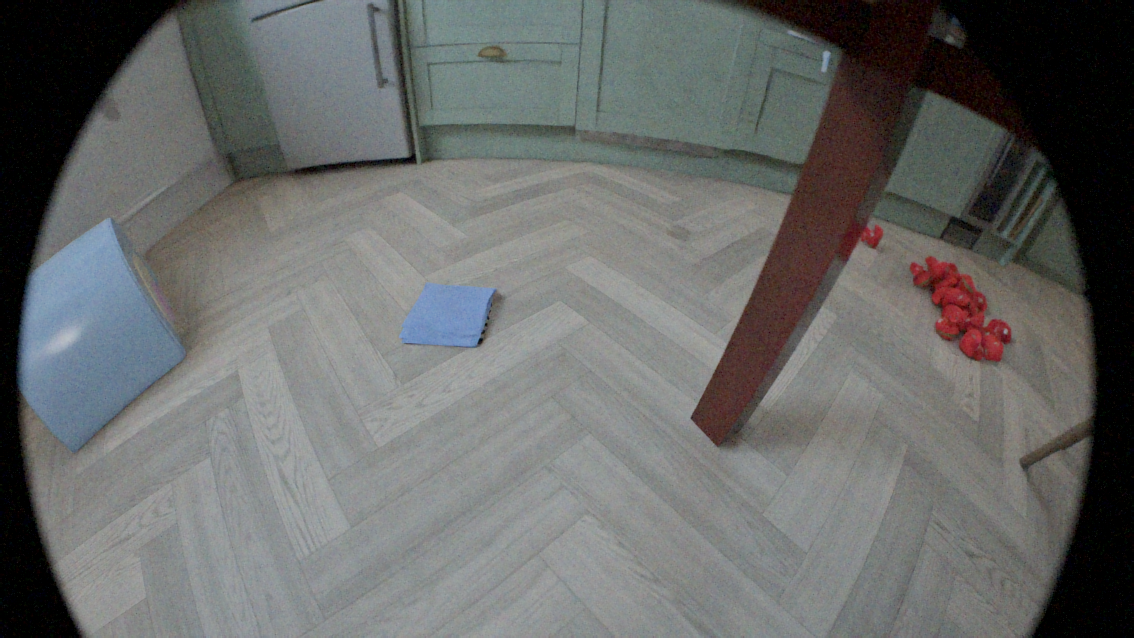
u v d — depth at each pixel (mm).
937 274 893
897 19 158
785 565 448
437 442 560
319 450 536
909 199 1274
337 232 986
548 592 429
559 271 863
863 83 210
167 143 976
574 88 1141
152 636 312
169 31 759
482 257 893
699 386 654
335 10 859
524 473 535
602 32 985
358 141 1242
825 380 678
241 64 983
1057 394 701
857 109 226
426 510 490
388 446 550
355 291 798
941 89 183
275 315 742
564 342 710
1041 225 1211
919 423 613
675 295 825
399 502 494
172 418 547
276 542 436
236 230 1038
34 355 372
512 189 1178
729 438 584
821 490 522
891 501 504
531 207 1086
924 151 1066
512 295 797
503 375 652
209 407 571
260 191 1271
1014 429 605
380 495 498
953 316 763
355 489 501
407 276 836
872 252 1111
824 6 153
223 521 442
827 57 908
